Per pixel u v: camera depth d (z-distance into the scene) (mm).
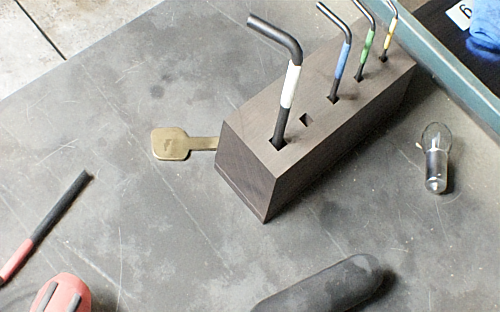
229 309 607
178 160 660
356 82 676
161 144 662
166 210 637
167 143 664
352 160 694
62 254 603
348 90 671
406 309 635
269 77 721
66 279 560
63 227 614
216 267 622
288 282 627
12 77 1961
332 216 663
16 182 624
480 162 720
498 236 685
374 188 685
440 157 689
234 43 733
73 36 2055
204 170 662
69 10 2093
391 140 713
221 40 731
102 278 600
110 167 646
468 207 693
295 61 582
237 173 645
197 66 712
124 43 709
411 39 768
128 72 695
